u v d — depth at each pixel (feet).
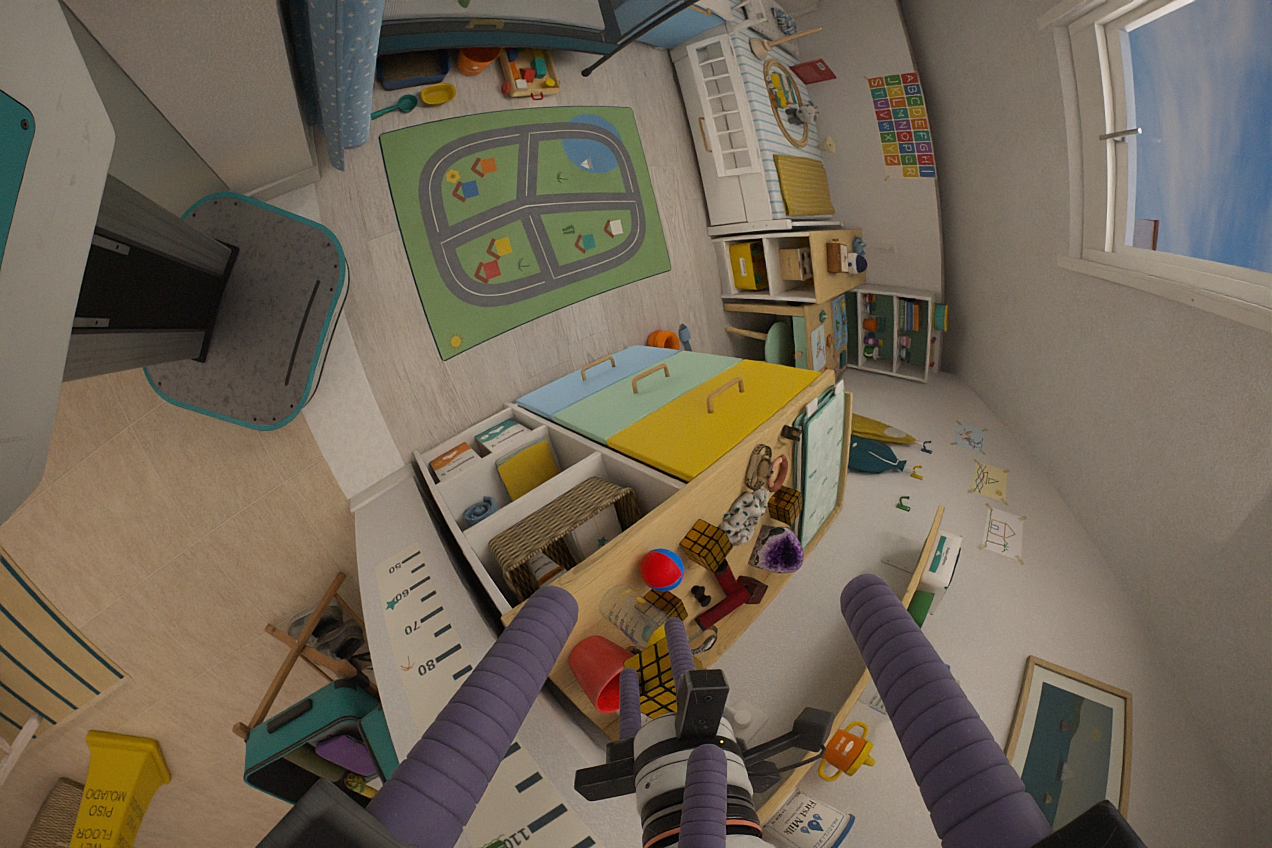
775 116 4.070
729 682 2.333
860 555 3.033
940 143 3.881
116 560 1.022
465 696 0.201
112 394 0.988
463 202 3.121
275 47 0.540
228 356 1.484
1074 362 2.219
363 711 1.705
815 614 2.657
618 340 4.971
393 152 2.413
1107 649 1.099
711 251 5.710
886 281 5.788
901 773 1.309
